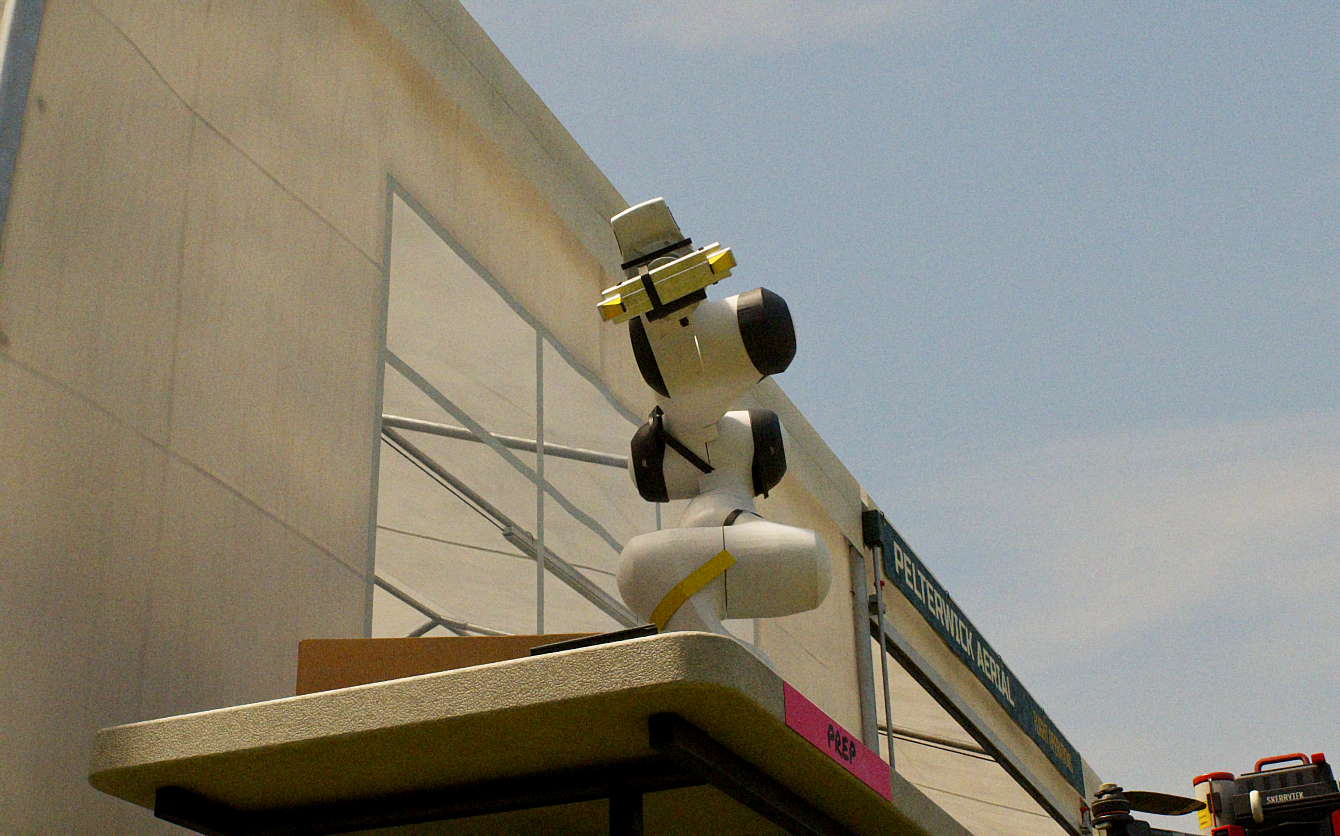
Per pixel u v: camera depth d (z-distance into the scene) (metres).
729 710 1.342
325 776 1.488
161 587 1.926
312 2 2.518
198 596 1.984
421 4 2.762
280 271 2.296
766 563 2.058
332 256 2.421
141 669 1.865
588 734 1.390
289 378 2.264
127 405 1.936
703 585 2.046
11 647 1.688
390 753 1.429
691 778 1.421
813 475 4.232
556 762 1.459
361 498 2.366
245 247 2.228
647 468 2.366
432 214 2.735
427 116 2.790
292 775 1.485
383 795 1.545
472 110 2.853
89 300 1.907
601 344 3.263
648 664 1.306
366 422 2.419
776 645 3.852
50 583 1.758
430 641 1.588
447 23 2.836
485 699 1.353
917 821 1.697
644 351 2.006
